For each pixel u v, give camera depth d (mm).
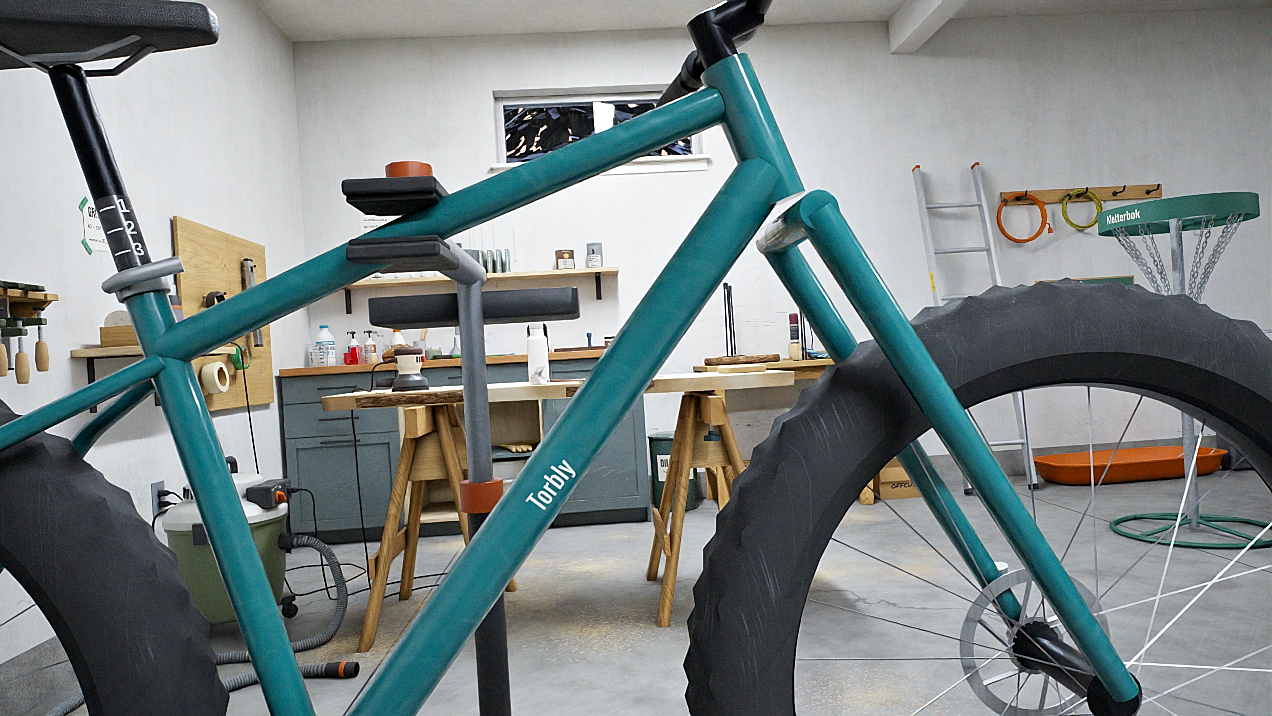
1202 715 1766
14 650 2160
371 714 706
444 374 4096
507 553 714
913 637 2334
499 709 1114
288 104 4475
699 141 4875
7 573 2152
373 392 2794
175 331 704
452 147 4655
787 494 709
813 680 2077
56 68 700
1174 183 4934
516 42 4679
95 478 714
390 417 4079
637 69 4724
